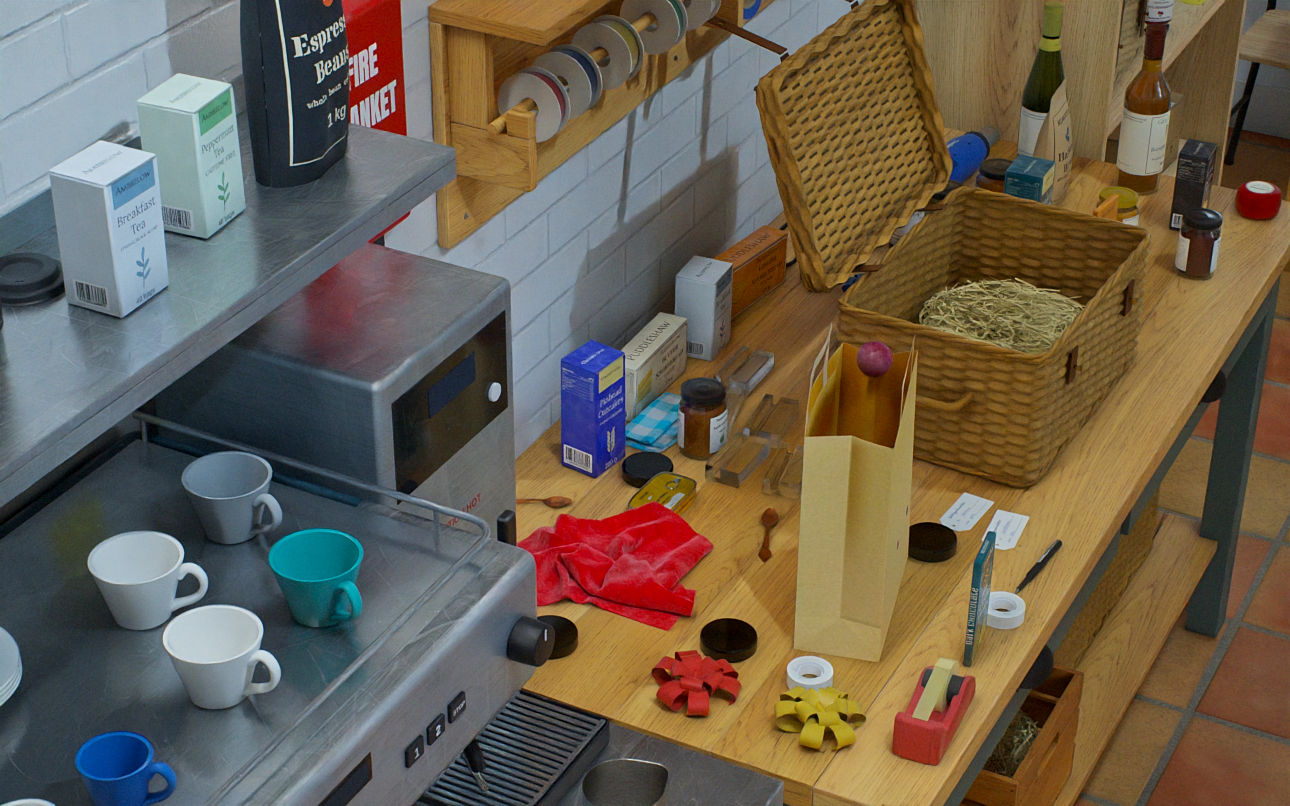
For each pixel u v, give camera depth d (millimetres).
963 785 2956
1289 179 5580
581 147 3236
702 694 2836
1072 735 3697
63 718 2036
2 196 2227
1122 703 3921
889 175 3505
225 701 2041
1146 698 4277
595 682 2896
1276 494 4854
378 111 2705
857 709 2820
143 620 2134
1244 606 4522
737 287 3660
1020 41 4245
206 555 2248
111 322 2133
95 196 2081
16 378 2047
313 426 2384
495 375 2531
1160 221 3987
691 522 3197
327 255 2288
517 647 2247
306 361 2358
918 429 3318
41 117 2249
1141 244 3452
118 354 2084
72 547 2257
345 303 2460
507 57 2989
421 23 2822
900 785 2737
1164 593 4189
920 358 3261
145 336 2112
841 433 3058
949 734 2785
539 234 3232
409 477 2416
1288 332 5437
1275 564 4639
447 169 2454
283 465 2431
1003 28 4249
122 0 2314
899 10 3531
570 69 2970
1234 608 4512
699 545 3121
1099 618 4065
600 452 3274
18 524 2292
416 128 2872
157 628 2148
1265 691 4295
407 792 2142
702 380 3324
